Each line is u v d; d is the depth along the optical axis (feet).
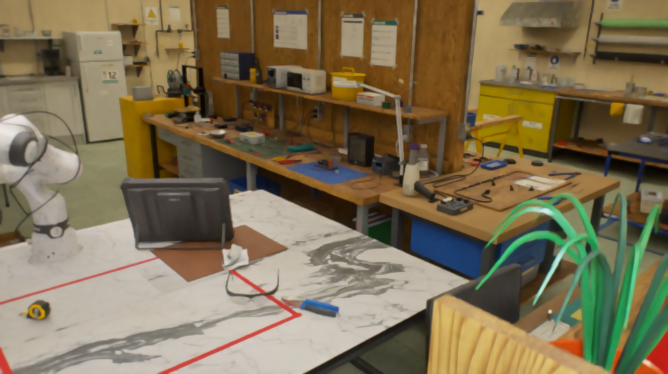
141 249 6.506
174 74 16.342
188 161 13.997
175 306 5.243
